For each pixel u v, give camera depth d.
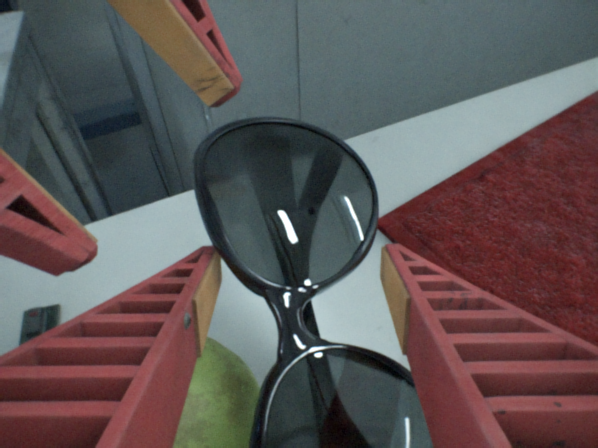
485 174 0.265
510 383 0.081
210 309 0.125
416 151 0.285
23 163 0.423
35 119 0.545
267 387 0.115
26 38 0.486
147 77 0.643
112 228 0.252
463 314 0.099
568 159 0.272
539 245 0.234
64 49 1.820
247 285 0.126
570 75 0.330
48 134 0.570
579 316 0.209
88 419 0.071
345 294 0.224
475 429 0.069
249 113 0.317
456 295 0.108
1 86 0.412
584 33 0.405
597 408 0.071
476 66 0.377
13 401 0.081
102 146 1.464
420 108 0.382
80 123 1.334
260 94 0.310
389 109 0.368
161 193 1.334
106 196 0.685
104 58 1.775
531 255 0.230
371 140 0.292
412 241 0.237
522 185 0.260
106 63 1.753
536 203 0.251
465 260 0.229
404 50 0.335
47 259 0.084
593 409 0.071
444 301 0.107
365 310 0.218
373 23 0.309
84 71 1.723
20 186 0.079
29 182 0.080
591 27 0.403
